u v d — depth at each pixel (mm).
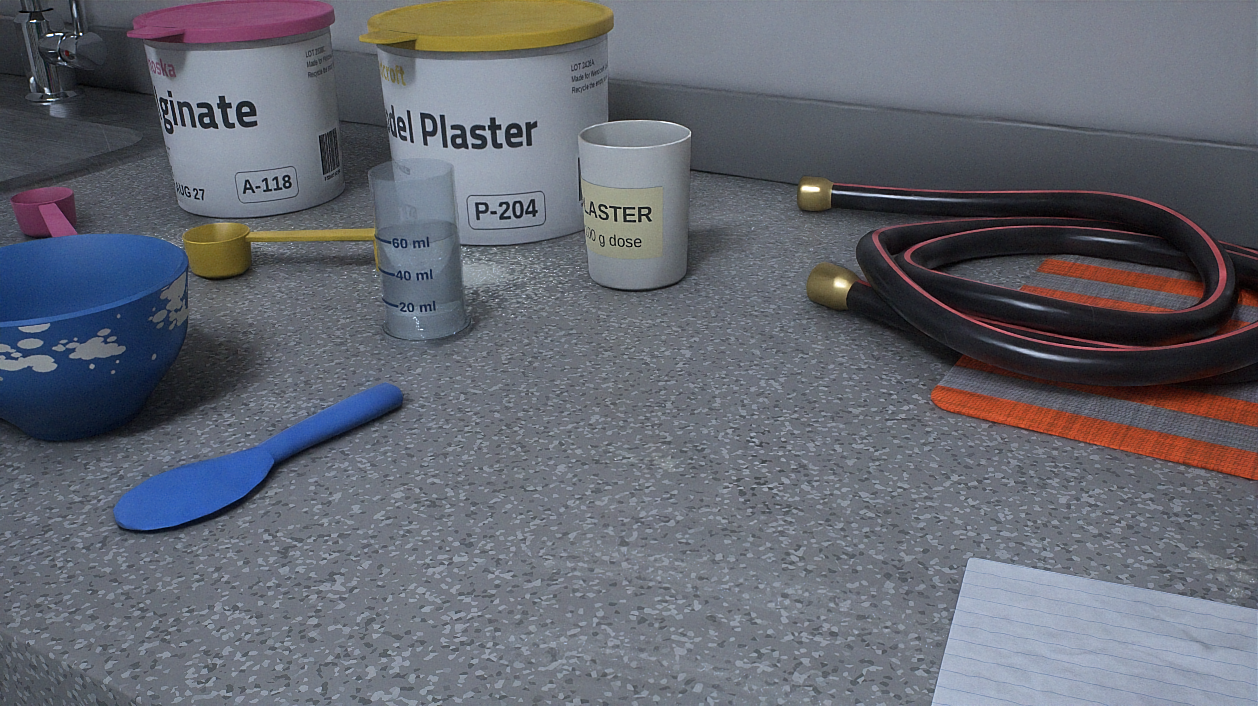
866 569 428
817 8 812
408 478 494
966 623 397
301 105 803
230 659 390
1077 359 526
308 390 571
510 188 737
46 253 570
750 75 855
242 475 489
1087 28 729
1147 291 656
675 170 654
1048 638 389
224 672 385
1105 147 738
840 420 531
